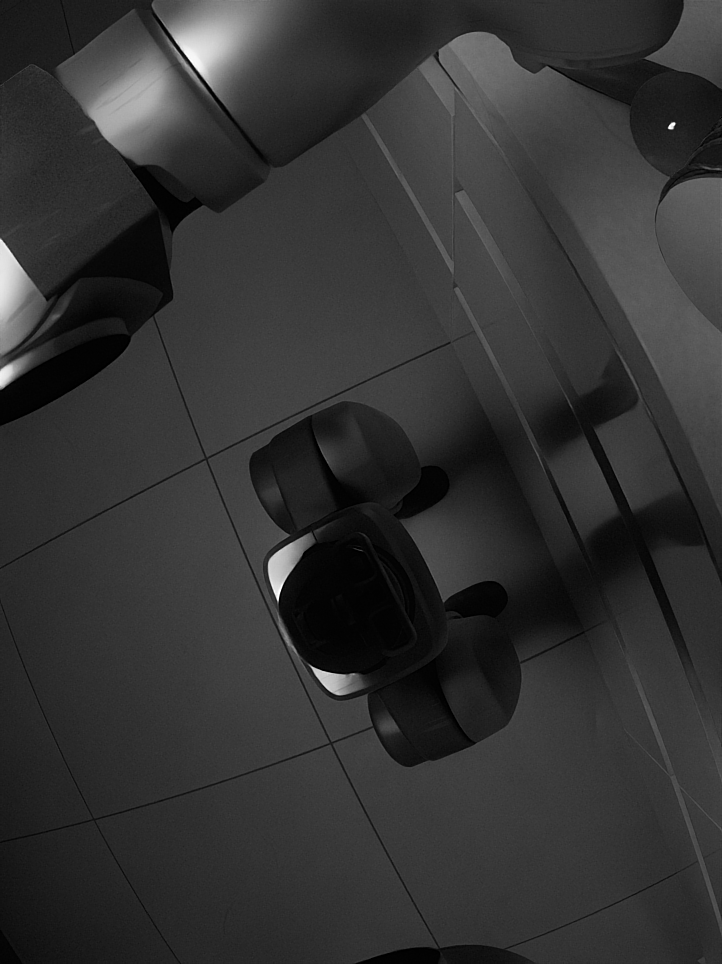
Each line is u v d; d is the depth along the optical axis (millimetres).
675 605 510
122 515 1309
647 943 1112
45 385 188
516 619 1214
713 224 259
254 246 1333
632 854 1142
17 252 132
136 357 1337
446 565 1236
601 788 1165
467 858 1178
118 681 1280
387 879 1189
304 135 157
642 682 759
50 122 130
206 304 1331
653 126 316
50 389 197
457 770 1198
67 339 159
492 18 152
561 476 755
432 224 796
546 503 932
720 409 329
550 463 785
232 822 1230
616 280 341
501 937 1150
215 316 1327
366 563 443
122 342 195
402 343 1282
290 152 162
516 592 1219
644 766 976
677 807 806
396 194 934
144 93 132
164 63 129
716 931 780
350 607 409
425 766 1205
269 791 1229
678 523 432
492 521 1235
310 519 536
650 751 873
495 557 1229
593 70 328
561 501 838
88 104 132
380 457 570
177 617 1279
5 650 1313
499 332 732
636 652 731
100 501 1317
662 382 334
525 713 1196
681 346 334
